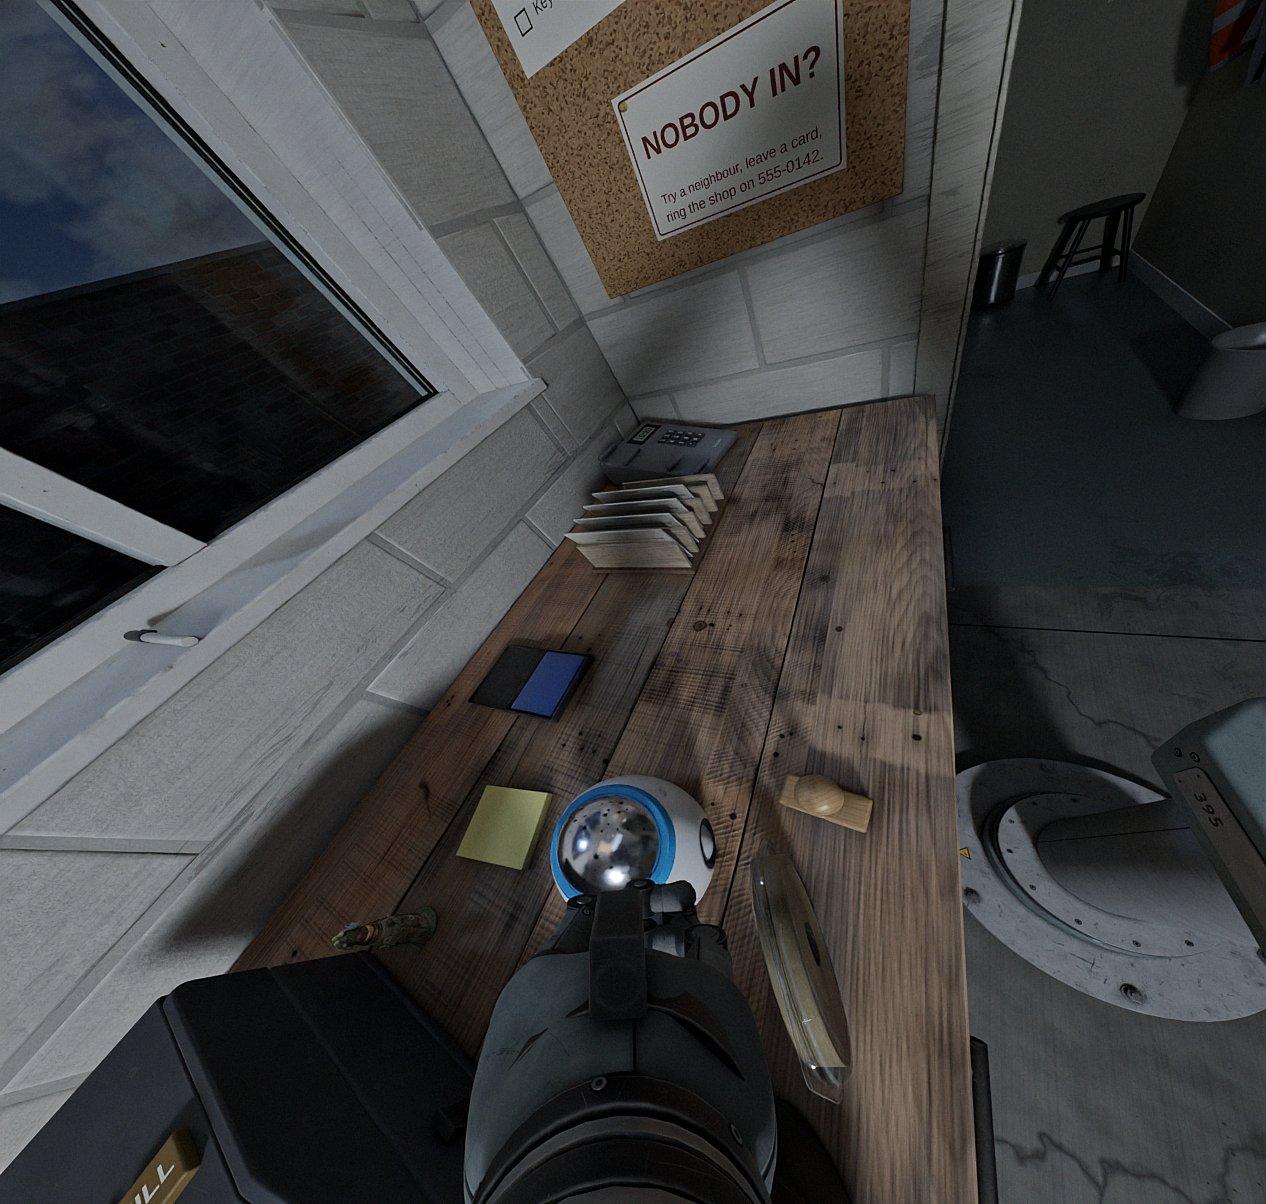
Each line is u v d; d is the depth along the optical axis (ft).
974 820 2.942
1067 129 7.199
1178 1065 2.110
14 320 7.709
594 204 2.078
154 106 1.472
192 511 9.786
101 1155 0.691
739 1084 0.341
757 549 1.901
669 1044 0.337
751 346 2.533
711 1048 0.354
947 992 0.806
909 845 0.981
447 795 1.506
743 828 1.126
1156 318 6.744
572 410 2.610
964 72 1.467
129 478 8.954
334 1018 0.931
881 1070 0.767
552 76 1.728
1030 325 7.923
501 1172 0.266
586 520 1.960
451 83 1.834
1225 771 0.887
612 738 1.450
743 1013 0.410
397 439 2.109
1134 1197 1.916
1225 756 0.901
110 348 8.656
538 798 1.346
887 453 2.092
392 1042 0.923
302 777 1.484
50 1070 1.053
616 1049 0.331
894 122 1.602
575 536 1.918
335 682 1.557
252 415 10.608
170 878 1.215
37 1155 0.722
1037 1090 2.190
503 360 2.253
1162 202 7.286
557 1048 0.336
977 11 1.359
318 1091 0.763
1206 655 3.299
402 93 1.661
